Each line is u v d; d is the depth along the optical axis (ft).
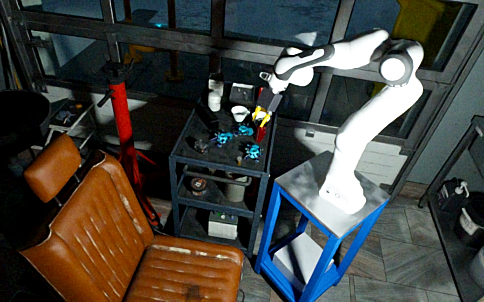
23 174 3.192
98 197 4.097
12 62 8.403
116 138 9.217
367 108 3.833
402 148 7.480
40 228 3.479
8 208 4.910
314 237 7.567
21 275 6.371
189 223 6.955
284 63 4.025
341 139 3.947
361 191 4.623
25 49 8.030
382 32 3.414
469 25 5.666
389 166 7.991
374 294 6.606
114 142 9.337
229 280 4.927
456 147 7.480
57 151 3.483
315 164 5.298
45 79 8.336
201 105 6.409
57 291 3.622
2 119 4.500
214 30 6.651
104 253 4.262
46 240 3.342
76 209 3.758
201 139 5.620
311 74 4.273
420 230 7.926
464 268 6.570
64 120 7.685
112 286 4.449
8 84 8.927
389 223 8.026
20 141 3.808
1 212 4.924
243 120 6.129
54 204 3.759
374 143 7.653
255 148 5.342
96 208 4.082
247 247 6.613
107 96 5.778
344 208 4.598
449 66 6.186
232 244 6.642
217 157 5.304
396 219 8.137
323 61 3.751
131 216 4.907
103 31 7.145
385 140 7.541
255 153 5.262
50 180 3.369
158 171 8.140
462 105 6.809
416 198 8.670
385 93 3.618
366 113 3.835
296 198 4.719
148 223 5.250
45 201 3.434
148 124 8.645
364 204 4.718
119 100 6.152
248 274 6.760
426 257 7.353
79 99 8.551
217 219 6.401
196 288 4.826
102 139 9.355
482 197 6.982
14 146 3.785
